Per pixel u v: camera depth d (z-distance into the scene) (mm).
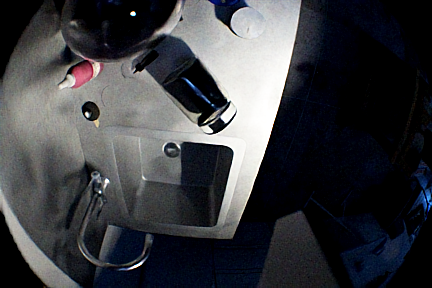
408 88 1058
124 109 528
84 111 514
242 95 520
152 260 1599
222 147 841
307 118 1569
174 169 961
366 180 2061
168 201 916
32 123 311
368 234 1977
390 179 2130
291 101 1486
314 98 1470
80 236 457
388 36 1060
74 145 539
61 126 452
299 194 2079
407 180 1779
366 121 1232
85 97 497
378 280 1223
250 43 445
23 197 265
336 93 1441
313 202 2183
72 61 432
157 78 486
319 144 1718
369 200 2136
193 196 964
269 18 407
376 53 1021
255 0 382
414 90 661
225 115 446
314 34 1186
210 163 946
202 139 588
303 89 1430
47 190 383
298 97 1467
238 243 1900
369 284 1245
